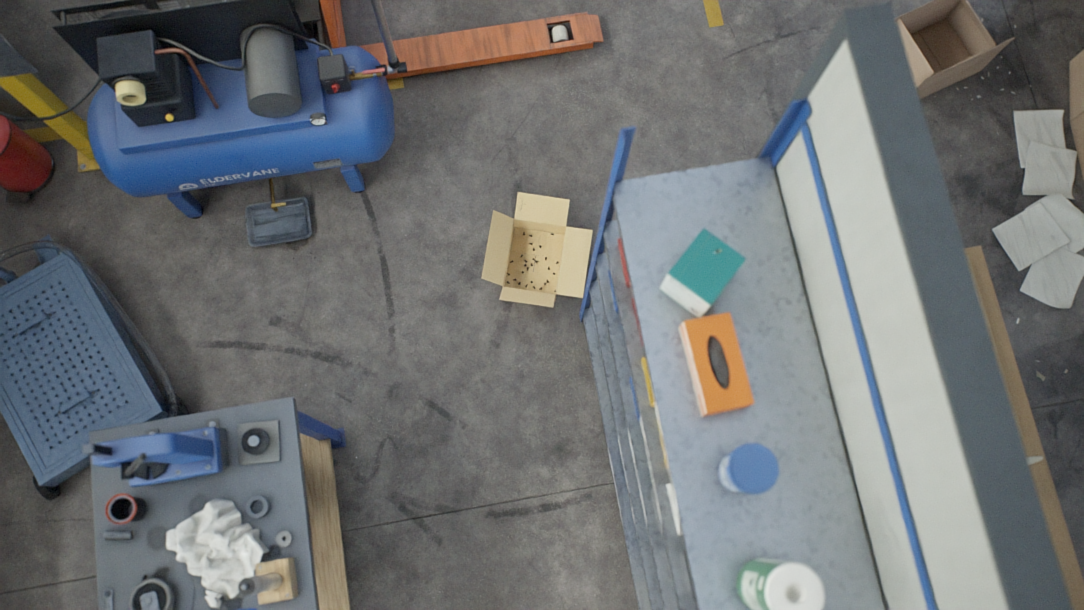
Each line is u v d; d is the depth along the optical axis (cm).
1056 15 423.1
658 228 235.1
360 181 387.6
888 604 214.0
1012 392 290.1
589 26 411.1
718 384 219.4
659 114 409.2
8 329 364.2
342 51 354.3
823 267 218.7
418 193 398.9
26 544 362.2
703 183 238.2
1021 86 414.5
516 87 411.5
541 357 382.4
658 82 412.9
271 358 380.9
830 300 217.7
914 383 180.6
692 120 408.7
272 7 317.0
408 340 383.4
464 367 381.0
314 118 337.0
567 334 384.8
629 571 362.4
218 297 386.8
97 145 344.2
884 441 197.7
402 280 389.5
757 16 421.3
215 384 378.0
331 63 333.4
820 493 219.8
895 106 179.5
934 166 176.6
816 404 224.9
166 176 352.8
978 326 169.2
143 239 392.4
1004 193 402.2
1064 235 396.2
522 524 366.2
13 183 384.2
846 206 199.1
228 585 272.7
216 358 380.6
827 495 219.7
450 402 377.4
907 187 175.5
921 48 418.0
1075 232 398.1
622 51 416.3
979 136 408.5
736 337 221.4
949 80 404.8
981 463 163.2
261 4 314.3
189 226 394.1
